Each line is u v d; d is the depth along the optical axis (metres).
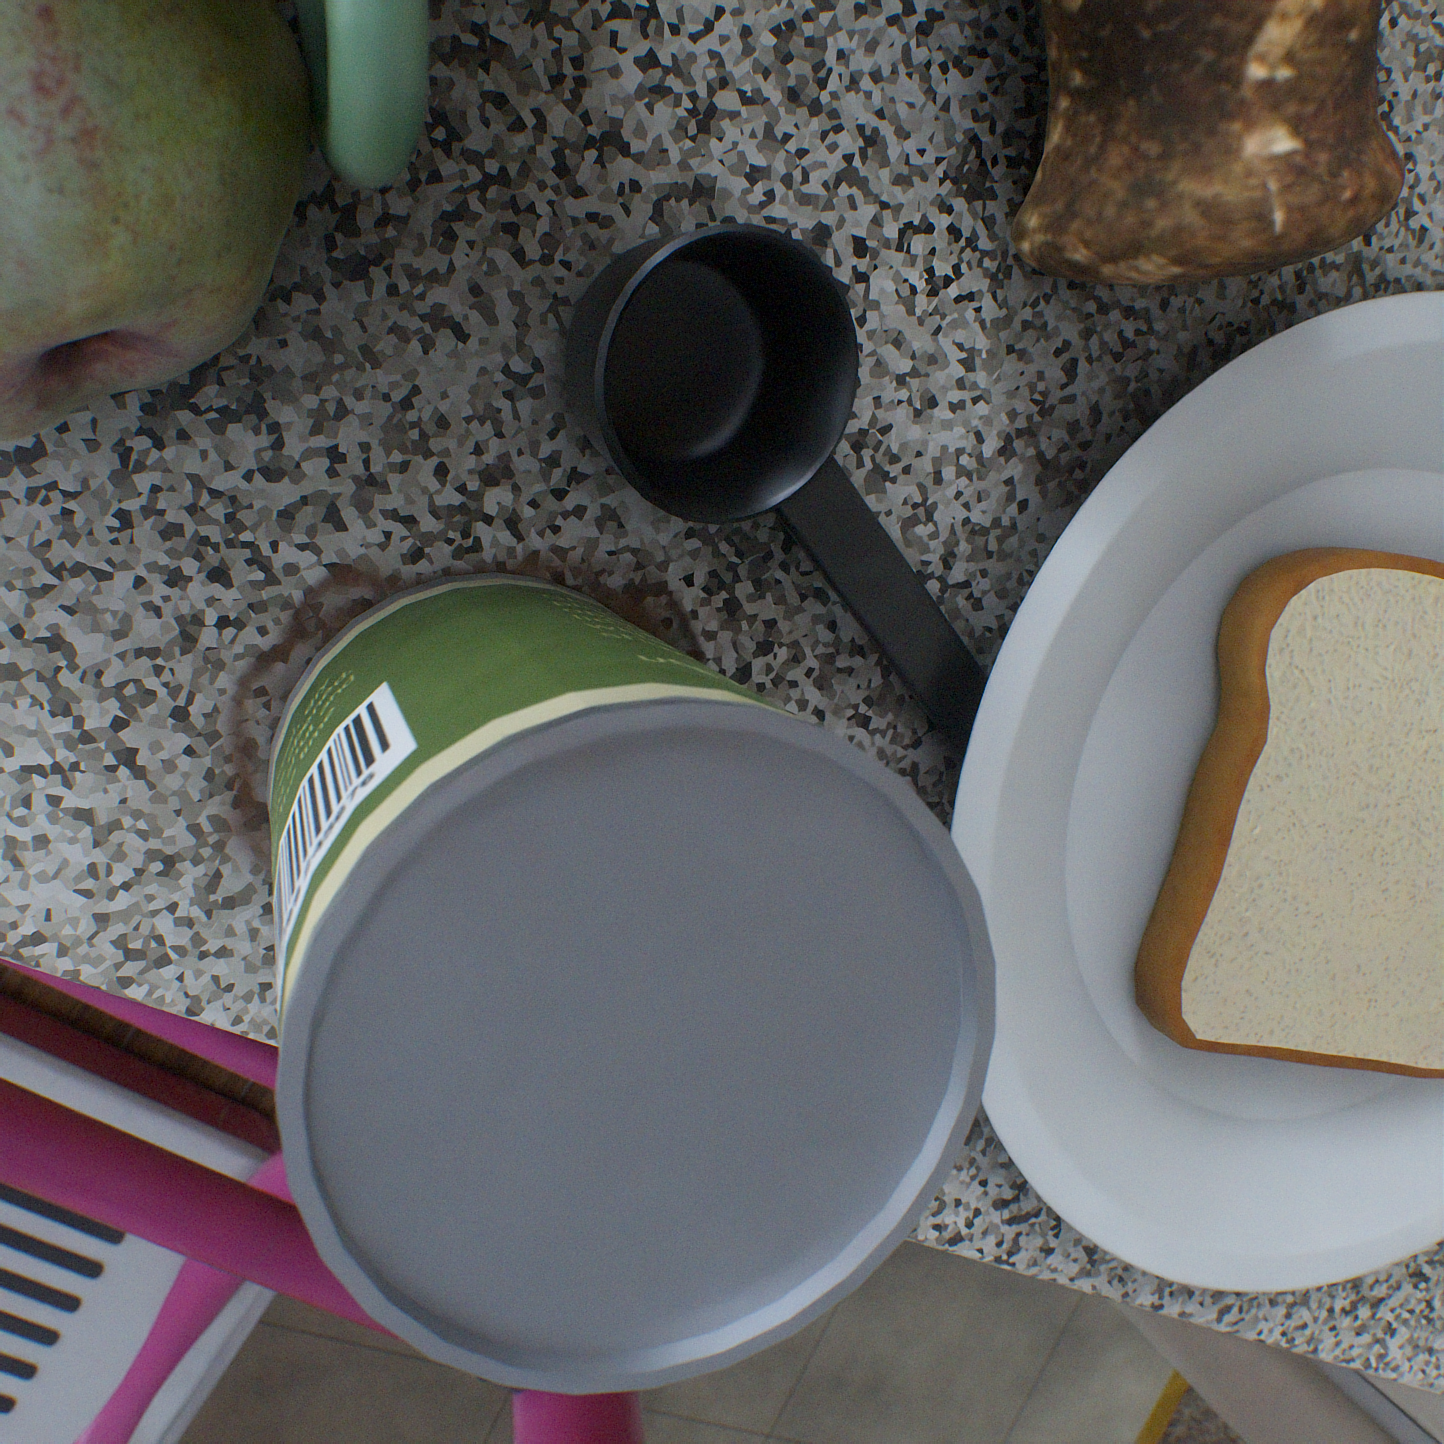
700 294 0.229
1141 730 0.283
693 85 0.227
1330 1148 0.321
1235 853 0.278
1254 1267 0.306
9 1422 0.885
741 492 0.225
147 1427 0.917
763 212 0.236
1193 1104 0.309
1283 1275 0.310
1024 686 0.253
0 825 0.216
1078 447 0.266
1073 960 0.288
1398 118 0.274
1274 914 0.286
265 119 0.160
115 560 0.213
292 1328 1.228
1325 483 0.285
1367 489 0.289
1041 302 0.257
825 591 0.255
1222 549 0.280
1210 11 0.196
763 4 0.228
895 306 0.247
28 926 0.221
